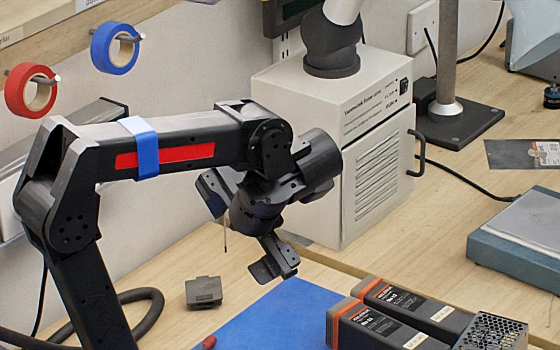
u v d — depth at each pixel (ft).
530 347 6.131
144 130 4.831
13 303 6.137
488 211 7.145
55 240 4.691
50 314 6.361
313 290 6.553
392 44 8.107
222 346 6.187
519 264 6.505
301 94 6.580
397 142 6.948
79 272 4.873
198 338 6.253
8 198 5.687
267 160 5.124
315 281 6.630
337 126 6.523
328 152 5.339
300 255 6.925
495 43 8.937
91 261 4.885
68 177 4.634
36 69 4.475
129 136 4.796
